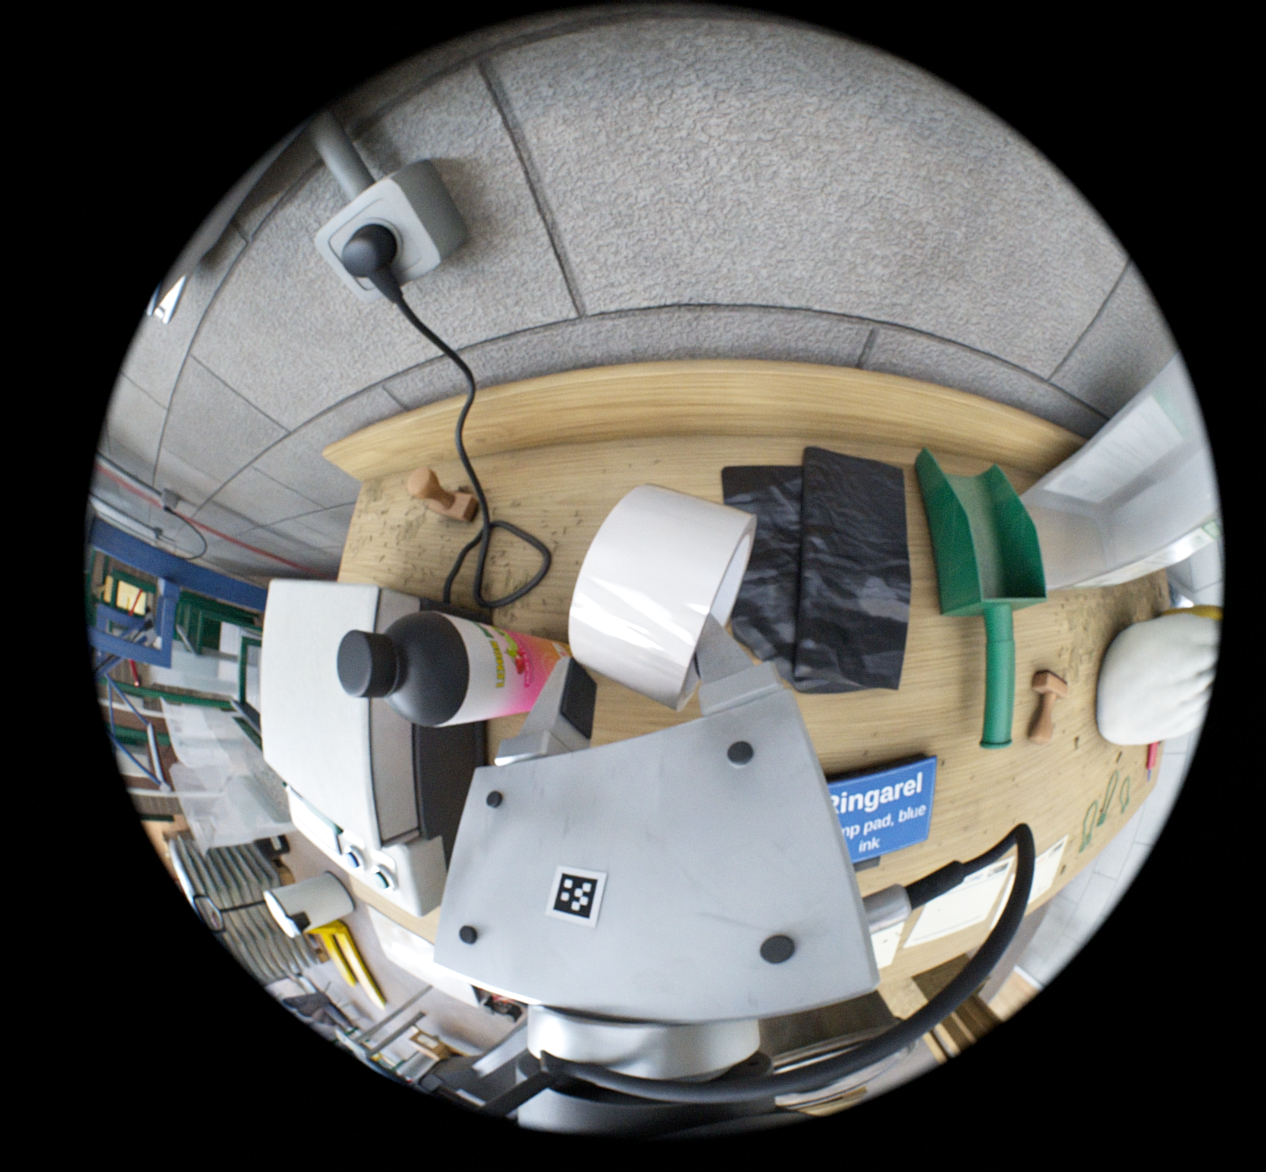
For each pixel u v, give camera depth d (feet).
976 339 0.598
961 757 0.719
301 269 0.354
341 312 0.572
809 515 0.928
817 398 0.864
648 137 0.305
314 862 3.305
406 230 0.344
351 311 0.586
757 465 1.047
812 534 0.904
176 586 0.877
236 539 2.529
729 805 0.210
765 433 1.057
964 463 0.957
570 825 0.240
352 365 0.796
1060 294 0.259
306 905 1.941
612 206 0.476
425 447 1.120
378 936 2.596
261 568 4.392
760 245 0.553
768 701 0.269
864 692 0.839
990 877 0.516
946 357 0.716
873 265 0.522
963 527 0.699
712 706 0.316
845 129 0.199
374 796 0.477
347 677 0.305
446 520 1.166
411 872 0.482
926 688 0.806
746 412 0.967
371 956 2.525
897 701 0.814
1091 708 0.581
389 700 0.372
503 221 0.476
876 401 0.822
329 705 0.514
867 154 0.240
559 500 1.113
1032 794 0.583
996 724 0.580
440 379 0.974
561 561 1.056
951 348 0.675
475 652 0.462
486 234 0.501
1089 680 0.621
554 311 0.772
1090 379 0.419
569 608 1.014
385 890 0.440
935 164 0.179
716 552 0.397
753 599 0.920
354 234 0.283
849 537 0.907
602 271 0.655
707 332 0.847
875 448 1.018
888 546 0.883
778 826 0.181
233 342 0.404
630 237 0.560
